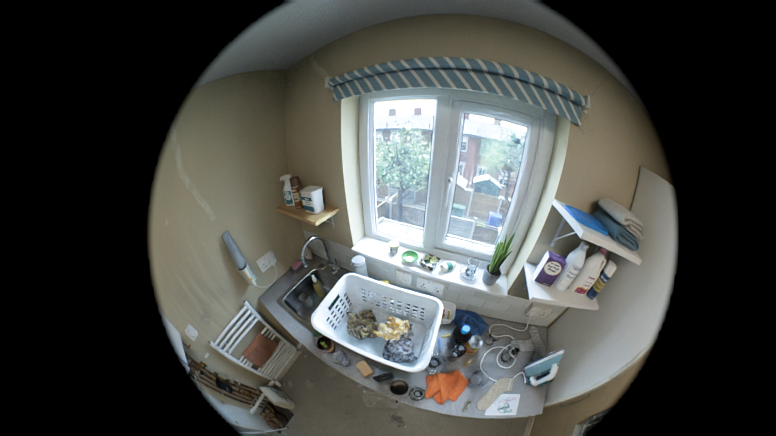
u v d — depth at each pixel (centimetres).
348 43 34.7
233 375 32.9
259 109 46.9
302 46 28.2
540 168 51.8
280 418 40.4
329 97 53.5
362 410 82.4
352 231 93.1
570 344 45.2
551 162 47.2
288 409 56.6
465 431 63.5
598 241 24.6
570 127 29.6
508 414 34.2
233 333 50.3
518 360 60.0
